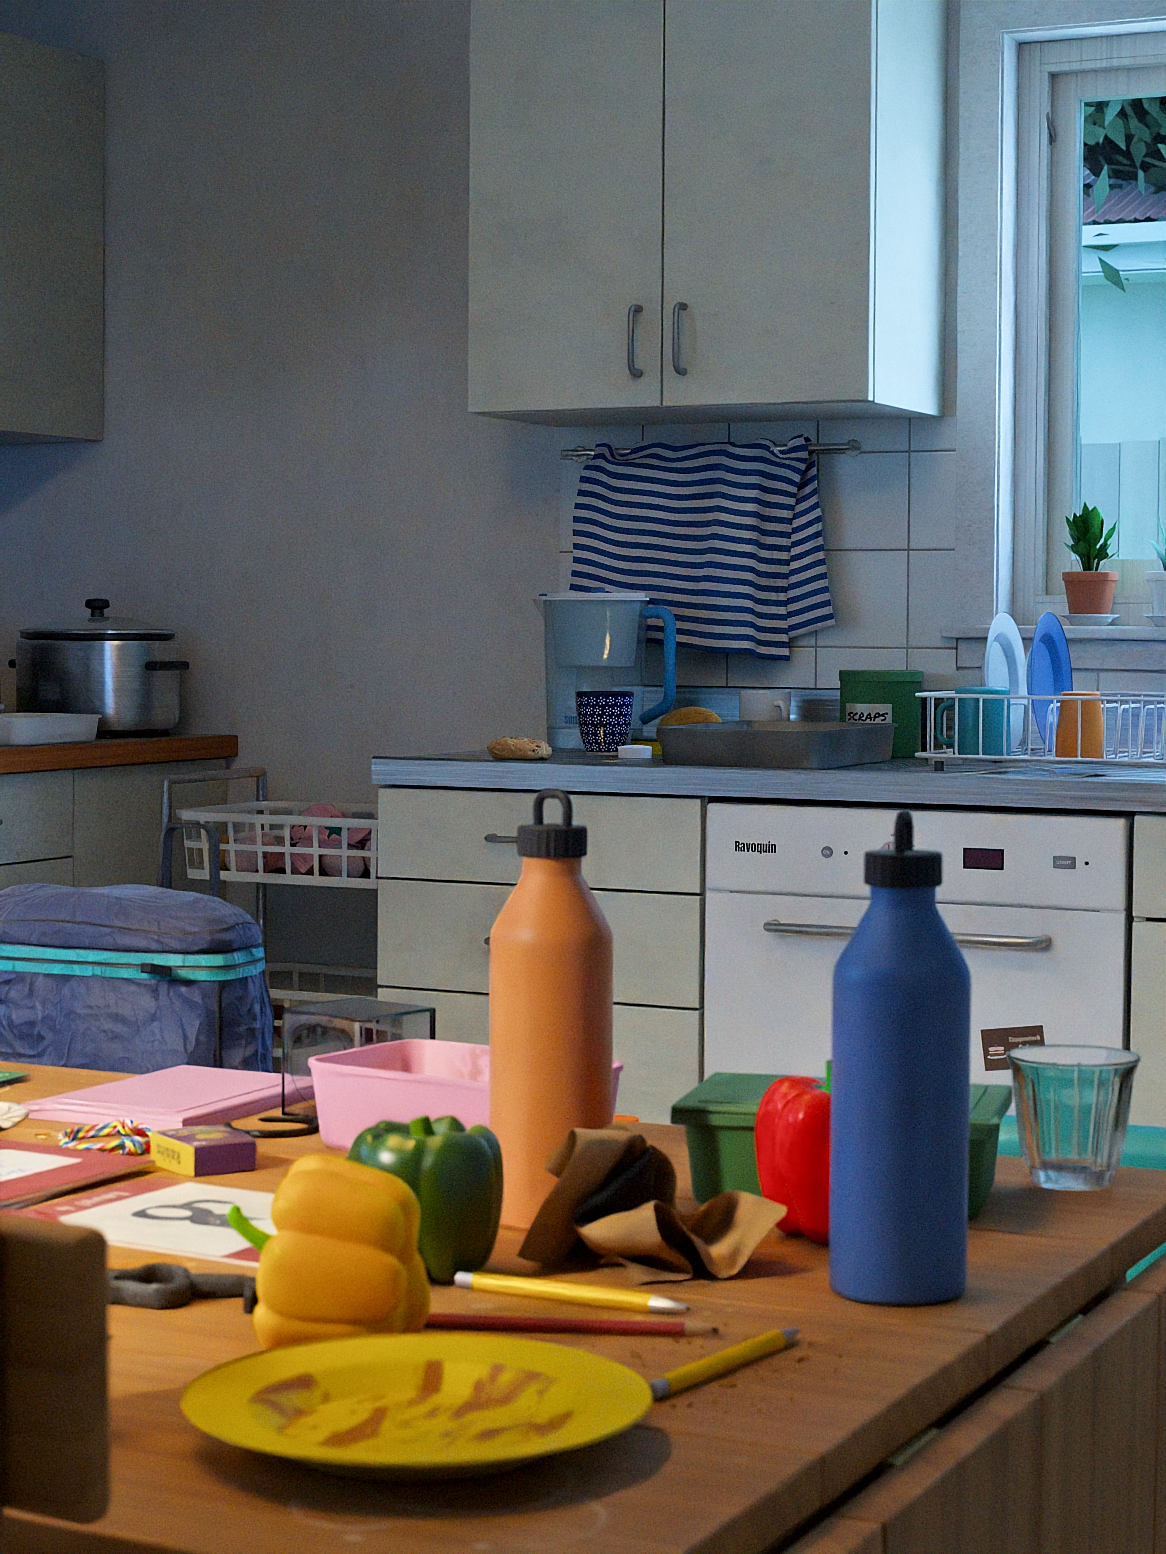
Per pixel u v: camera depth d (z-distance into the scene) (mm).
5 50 4688
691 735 3854
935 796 3673
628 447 4512
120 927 2304
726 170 4069
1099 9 4135
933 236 4213
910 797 3688
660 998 3878
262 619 4848
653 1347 1334
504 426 4621
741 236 4063
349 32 4720
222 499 4874
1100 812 3698
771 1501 1119
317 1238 1292
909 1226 1418
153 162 4908
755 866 3801
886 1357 1324
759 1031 3812
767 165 4040
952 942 1435
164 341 4914
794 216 4025
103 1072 2147
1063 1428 1395
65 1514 911
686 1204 1673
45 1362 912
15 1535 1080
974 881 3663
